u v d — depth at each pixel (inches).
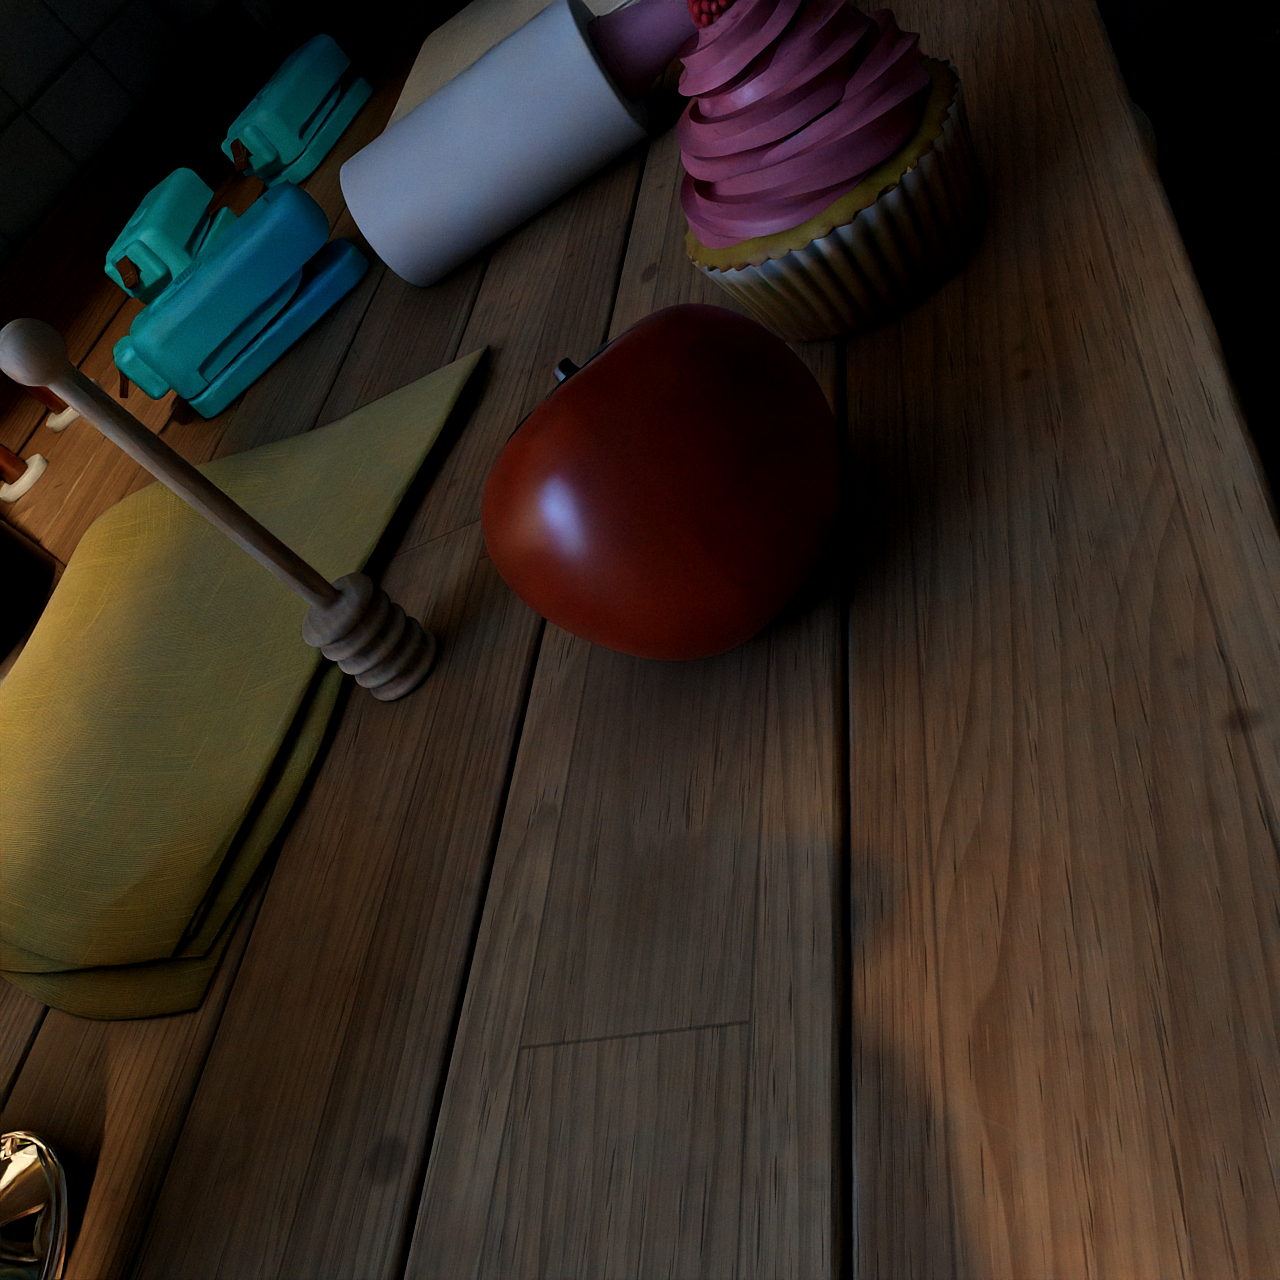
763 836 6.93
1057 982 5.37
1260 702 5.62
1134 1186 4.68
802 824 6.81
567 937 7.37
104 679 14.43
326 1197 7.22
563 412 6.73
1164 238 8.08
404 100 22.45
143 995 9.78
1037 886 5.72
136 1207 8.22
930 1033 5.58
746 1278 5.38
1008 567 7.09
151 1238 7.93
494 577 10.65
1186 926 5.18
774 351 7.02
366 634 9.83
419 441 13.02
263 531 9.37
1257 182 35.62
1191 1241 4.46
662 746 7.93
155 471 8.79
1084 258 8.46
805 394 7.00
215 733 11.68
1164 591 6.32
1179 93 37.49
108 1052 9.63
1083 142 9.36
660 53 14.31
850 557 7.99
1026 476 7.47
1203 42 36.20
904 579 7.55
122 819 11.74
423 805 9.14
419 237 15.42
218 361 18.73
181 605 14.42
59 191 30.59
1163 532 6.57
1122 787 5.77
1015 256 8.97
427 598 11.16
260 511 14.80
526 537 6.91
